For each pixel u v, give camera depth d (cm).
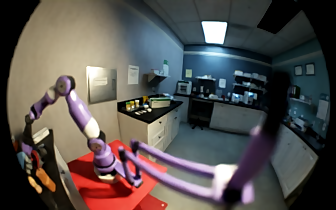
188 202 63.2
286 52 82.9
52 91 12.6
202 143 189.2
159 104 134.3
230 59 244.8
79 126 19.8
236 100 220.7
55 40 24.7
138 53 127.4
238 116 211.6
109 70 89.9
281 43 75.2
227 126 230.1
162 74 176.7
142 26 116.5
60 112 44.8
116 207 14.4
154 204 59.0
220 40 210.9
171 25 179.5
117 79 105.1
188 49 300.8
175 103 165.5
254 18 70.8
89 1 32.1
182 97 277.5
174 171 115.4
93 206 9.9
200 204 58.0
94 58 70.4
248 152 5.7
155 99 129.1
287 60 87.4
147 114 106.2
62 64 40.3
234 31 143.7
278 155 65.1
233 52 234.5
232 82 256.2
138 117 95.9
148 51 146.7
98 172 24.9
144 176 33.8
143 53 137.2
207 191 7.2
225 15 101.8
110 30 74.7
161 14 136.0
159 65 187.3
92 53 66.4
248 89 233.3
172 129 167.4
